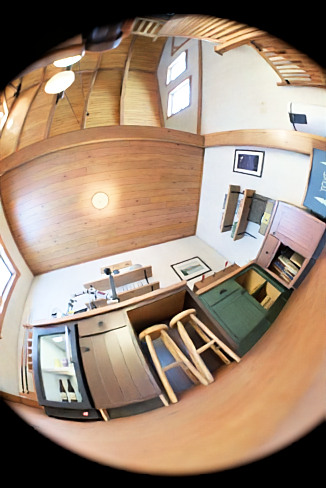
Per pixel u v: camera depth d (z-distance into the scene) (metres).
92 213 1.922
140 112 2.797
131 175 1.939
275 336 0.493
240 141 1.391
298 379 0.078
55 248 1.786
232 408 0.133
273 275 1.276
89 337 0.699
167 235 2.975
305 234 0.845
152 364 0.958
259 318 0.891
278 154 1.089
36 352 0.383
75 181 1.509
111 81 1.777
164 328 0.951
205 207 2.769
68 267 2.055
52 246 1.735
